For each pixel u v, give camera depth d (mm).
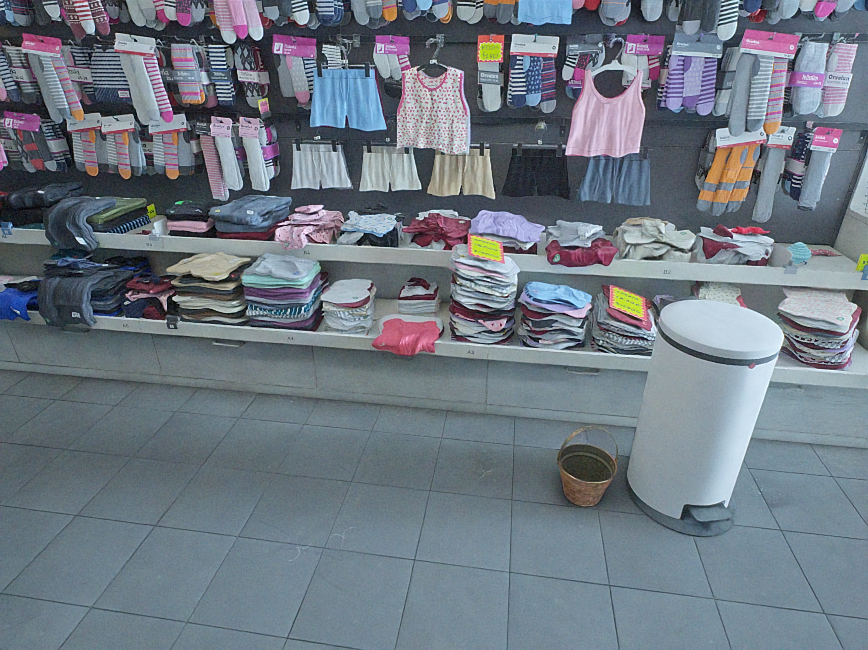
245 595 1578
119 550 1720
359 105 2301
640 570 1653
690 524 1794
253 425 2292
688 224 2569
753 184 2347
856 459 2100
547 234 2492
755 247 2131
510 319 2187
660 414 1721
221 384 2521
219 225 2448
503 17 2154
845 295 2315
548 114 2444
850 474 2026
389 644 1448
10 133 2696
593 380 2207
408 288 2482
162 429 2268
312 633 1476
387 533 1780
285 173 2760
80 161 2706
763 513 1856
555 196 2605
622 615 1522
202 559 1690
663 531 1787
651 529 1794
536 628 1488
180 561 1683
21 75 2588
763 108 2063
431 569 1657
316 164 2572
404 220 2777
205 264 2325
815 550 1719
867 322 2240
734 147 2220
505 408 2336
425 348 2180
